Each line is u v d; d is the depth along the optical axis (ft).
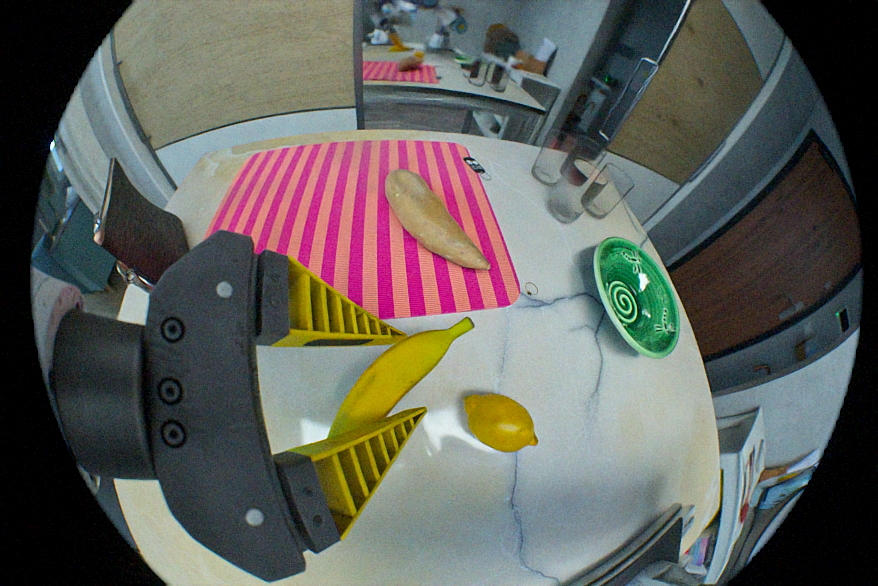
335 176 1.037
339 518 0.194
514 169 1.353
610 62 1.290
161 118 0.924
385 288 0.794
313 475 0.191
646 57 1.143
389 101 1.627
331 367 0.639
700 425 0.680
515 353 0.770
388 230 0.921
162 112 0.885
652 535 0.357
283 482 0.167
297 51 1.111
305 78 1.338
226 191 0.896
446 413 0.636
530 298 0.893
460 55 1.343
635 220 1.422
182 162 1.456
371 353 0.688
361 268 0.815
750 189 2.566
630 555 0.321
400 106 1.687
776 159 1.518
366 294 0.770
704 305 4.377
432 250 0.826
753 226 2.724
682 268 5.158
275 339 0.266
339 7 0.905
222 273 0.195
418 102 1.680
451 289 0.839
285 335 0.264
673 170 2.607
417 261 0.872
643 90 1.382
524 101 1.737
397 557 0.370
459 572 0.359
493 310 0.839
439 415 0.629
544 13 1.002
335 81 1.444
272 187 0.941
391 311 0.758
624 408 0.710
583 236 1.160
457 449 0.584
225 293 0.189
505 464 0.574
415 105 1.701
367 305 0.752
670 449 0.616
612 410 0.702
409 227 0.824
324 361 0.643
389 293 0.788
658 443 0.633
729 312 3.542
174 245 0.541
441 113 1.804
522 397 0.694
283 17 0.821
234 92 1.174
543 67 1.430
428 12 1.013
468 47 1.286
